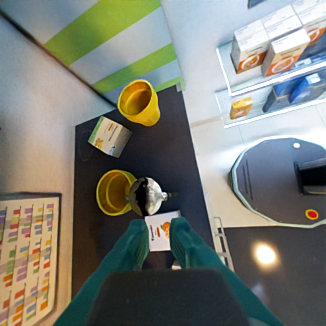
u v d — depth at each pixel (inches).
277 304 34.16
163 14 17.31
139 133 16.85
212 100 37.23
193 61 25.16
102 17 16.83
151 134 16.16
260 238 37.76
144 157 15.94
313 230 34.17
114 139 15.55
